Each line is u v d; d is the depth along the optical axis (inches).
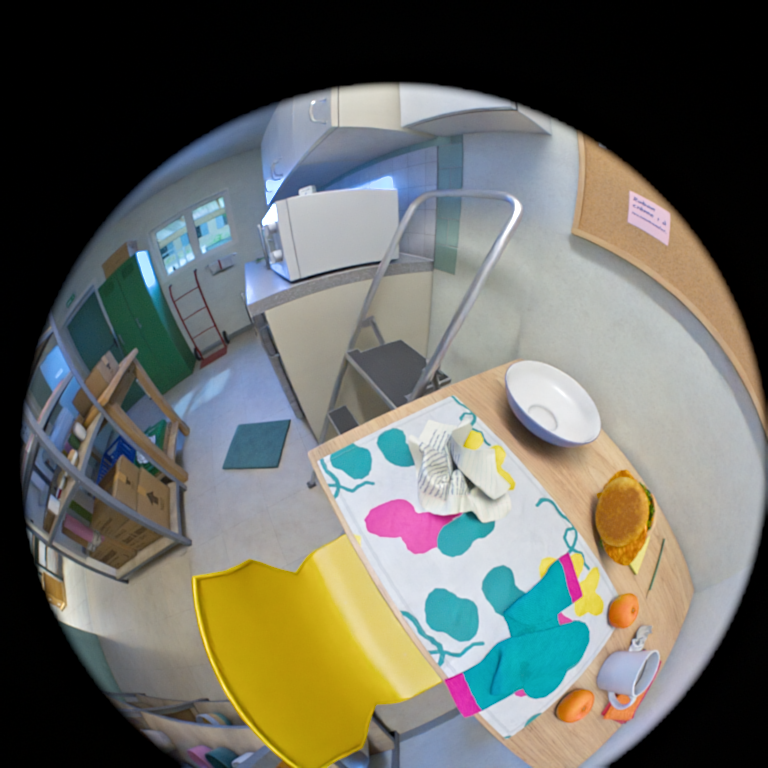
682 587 6.25
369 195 13.43
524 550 11.20
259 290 20.25
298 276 18.44
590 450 14.79
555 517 12.10
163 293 46.99
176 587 31.03
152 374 59.74
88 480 11.88
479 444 15.16
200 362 81.05
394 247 18.58
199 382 70.91
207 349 84.61
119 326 32.17
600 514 10.51
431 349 35.97
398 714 21.90
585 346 14.36
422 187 14.86
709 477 5.38
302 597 17.62
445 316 28.76
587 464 14.10
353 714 9.74
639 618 6.89
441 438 15.37
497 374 19.46
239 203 37.44
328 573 20.57
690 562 6.92
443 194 11.87
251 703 5.38
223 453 50.78
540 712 5.31
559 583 9.56
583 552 10.64
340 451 15.04
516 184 7.88
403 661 15.96
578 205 5.33
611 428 15.37
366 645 17.02
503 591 10.09
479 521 12.32
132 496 24.95
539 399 16.71
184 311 61.99
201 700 15.34
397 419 16.46
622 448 14.81
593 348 13.71
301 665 11.47
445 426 15.78
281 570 17.11
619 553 8.45
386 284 23.86
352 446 15.23
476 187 10.97
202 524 40.18
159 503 33.52
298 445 51.40
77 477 9.21
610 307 10.04
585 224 6.42
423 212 18.26
